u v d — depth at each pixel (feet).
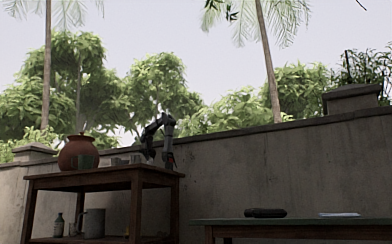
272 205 6.387
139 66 64.494
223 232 4.928
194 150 7.611
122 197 8.295
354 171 5.830
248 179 6.773
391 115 5.791
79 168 6.670
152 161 7.485
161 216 7.565
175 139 7.897
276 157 6.608
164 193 7.696
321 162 6.157
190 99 73.490
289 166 6.431
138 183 5.643
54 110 50.398
